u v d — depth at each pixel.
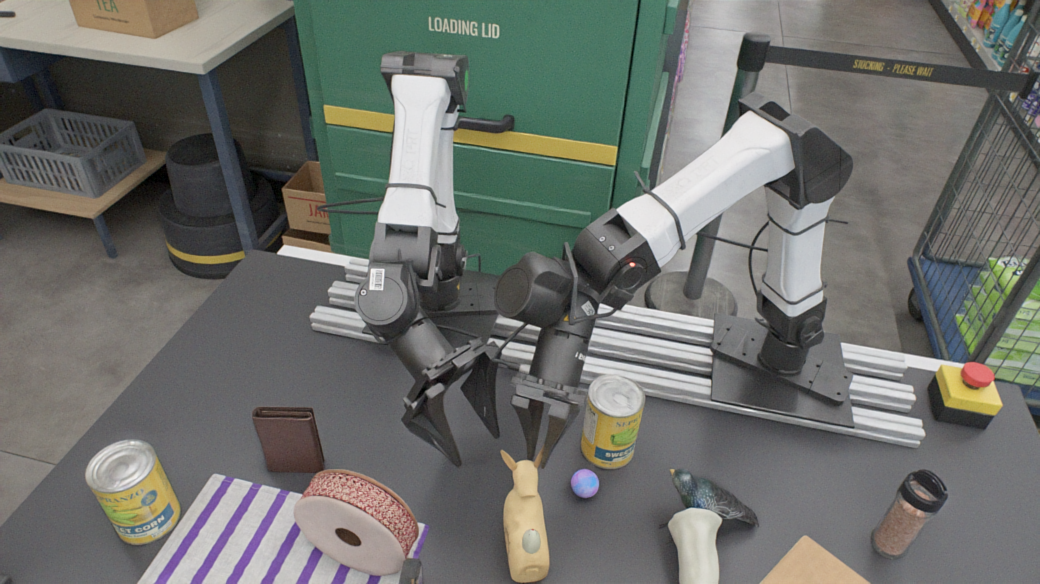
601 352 1.123
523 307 0.709
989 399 1.003
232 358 1.102
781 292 0.929
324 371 1.085
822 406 1.008
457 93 0.887
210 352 1.111
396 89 0.841
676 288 2.552
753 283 1.005
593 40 1.512
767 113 0.760
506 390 1.065
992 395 1.009
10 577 0.813
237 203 2.264
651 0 1.461
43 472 1.925
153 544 0.857
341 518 0.770
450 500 0.915
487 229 1.888
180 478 0.930
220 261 2.540
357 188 1.894
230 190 2.237
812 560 0.534
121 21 2.062
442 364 0.770
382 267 0.757
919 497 0.793
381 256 0.828
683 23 2.133
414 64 0.900
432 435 0.824
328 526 0.793
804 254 0.877
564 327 0.759
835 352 1.095
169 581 0.821
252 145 2.834
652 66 1.545
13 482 1.898
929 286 2.351
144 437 0.980
